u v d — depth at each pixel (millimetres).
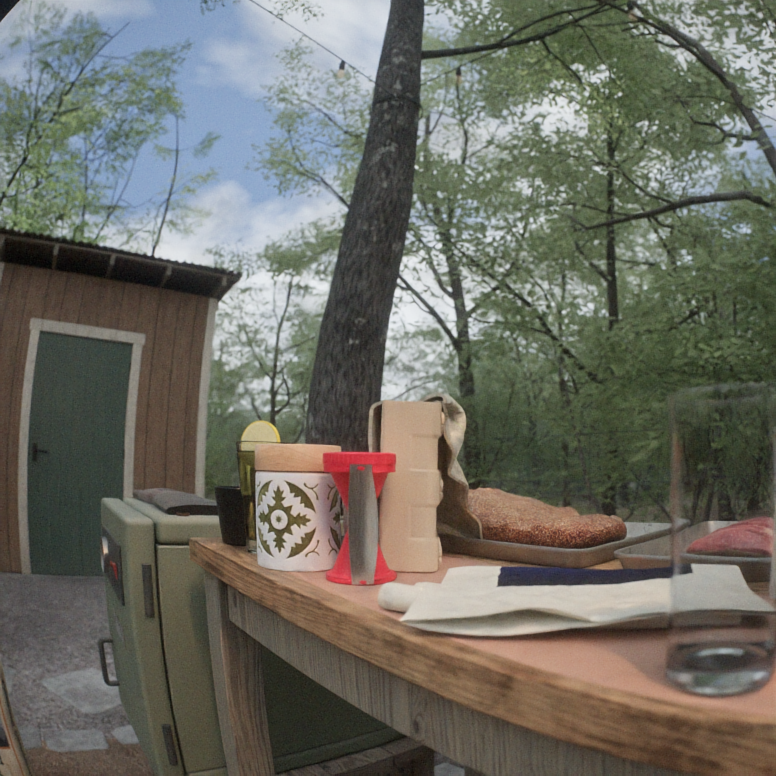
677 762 188
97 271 3800
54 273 3349
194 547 687
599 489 3724
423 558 565
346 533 522
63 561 3254
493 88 5703
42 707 1263
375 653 355
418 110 2766
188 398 4233
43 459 3239
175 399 4145
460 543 705
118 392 3771
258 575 510
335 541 571
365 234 2537
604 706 222
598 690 232
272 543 537
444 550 734
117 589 788
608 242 5634
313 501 550
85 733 1203
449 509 744
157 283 4232
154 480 3943
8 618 2005
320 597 430
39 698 1319
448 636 334
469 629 331
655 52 4434
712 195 3308
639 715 208
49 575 3134
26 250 3149
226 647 643
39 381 3255
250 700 653
